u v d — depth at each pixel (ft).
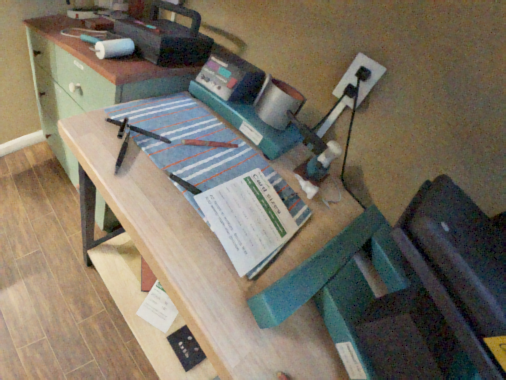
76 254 3.808
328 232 1.067
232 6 1.566
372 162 1.077
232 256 0.961
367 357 0.526
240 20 1.587
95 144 1.395
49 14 3.140
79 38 2.145
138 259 3.003
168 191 1.202
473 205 0.294
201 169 1.285
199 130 1.505
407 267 0.704
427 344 0.318
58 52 2.343
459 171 0.536
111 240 3.155
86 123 1.518
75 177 3.886
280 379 0.660
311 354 0.705
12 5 2.750
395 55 0.667
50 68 2.812
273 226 1.051
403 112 0.756
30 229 4.047
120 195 1.181
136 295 2.742
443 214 0.260
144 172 1.273
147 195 1.184
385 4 0.579
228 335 0.799
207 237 1.052
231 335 0.798
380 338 0.482
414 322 0.367
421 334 0.341
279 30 1.324
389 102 0.819
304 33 1.153
